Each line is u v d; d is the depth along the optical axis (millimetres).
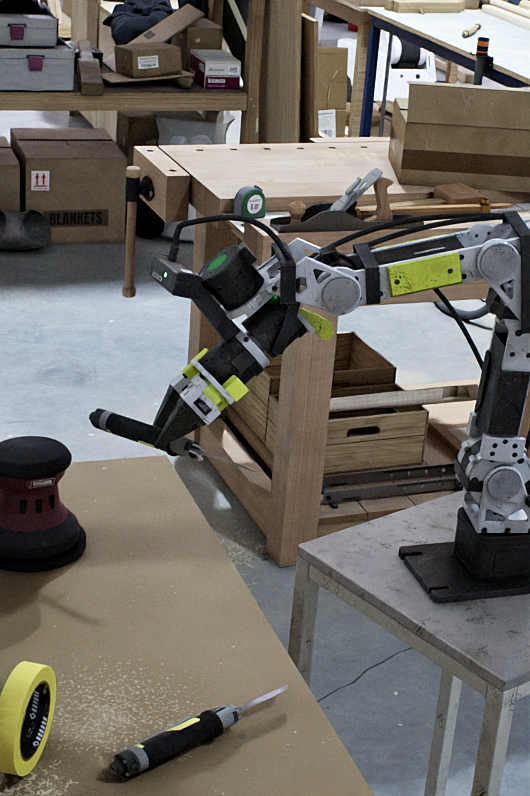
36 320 5066
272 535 3642
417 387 4397
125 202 5885
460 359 5029
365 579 1834
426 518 1998
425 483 3769
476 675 1687
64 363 4728
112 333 5007
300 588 1919
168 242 6005
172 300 5360
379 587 1818
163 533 1942
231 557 3646
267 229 1627
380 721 3059
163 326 5106
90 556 1872
